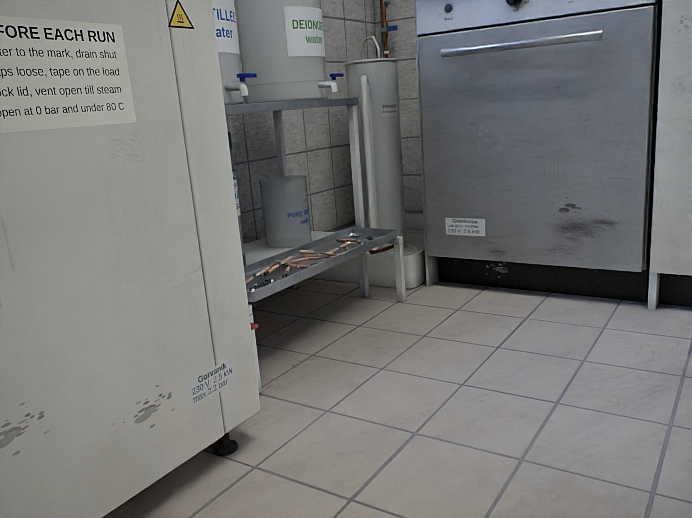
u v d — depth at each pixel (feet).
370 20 7.891
